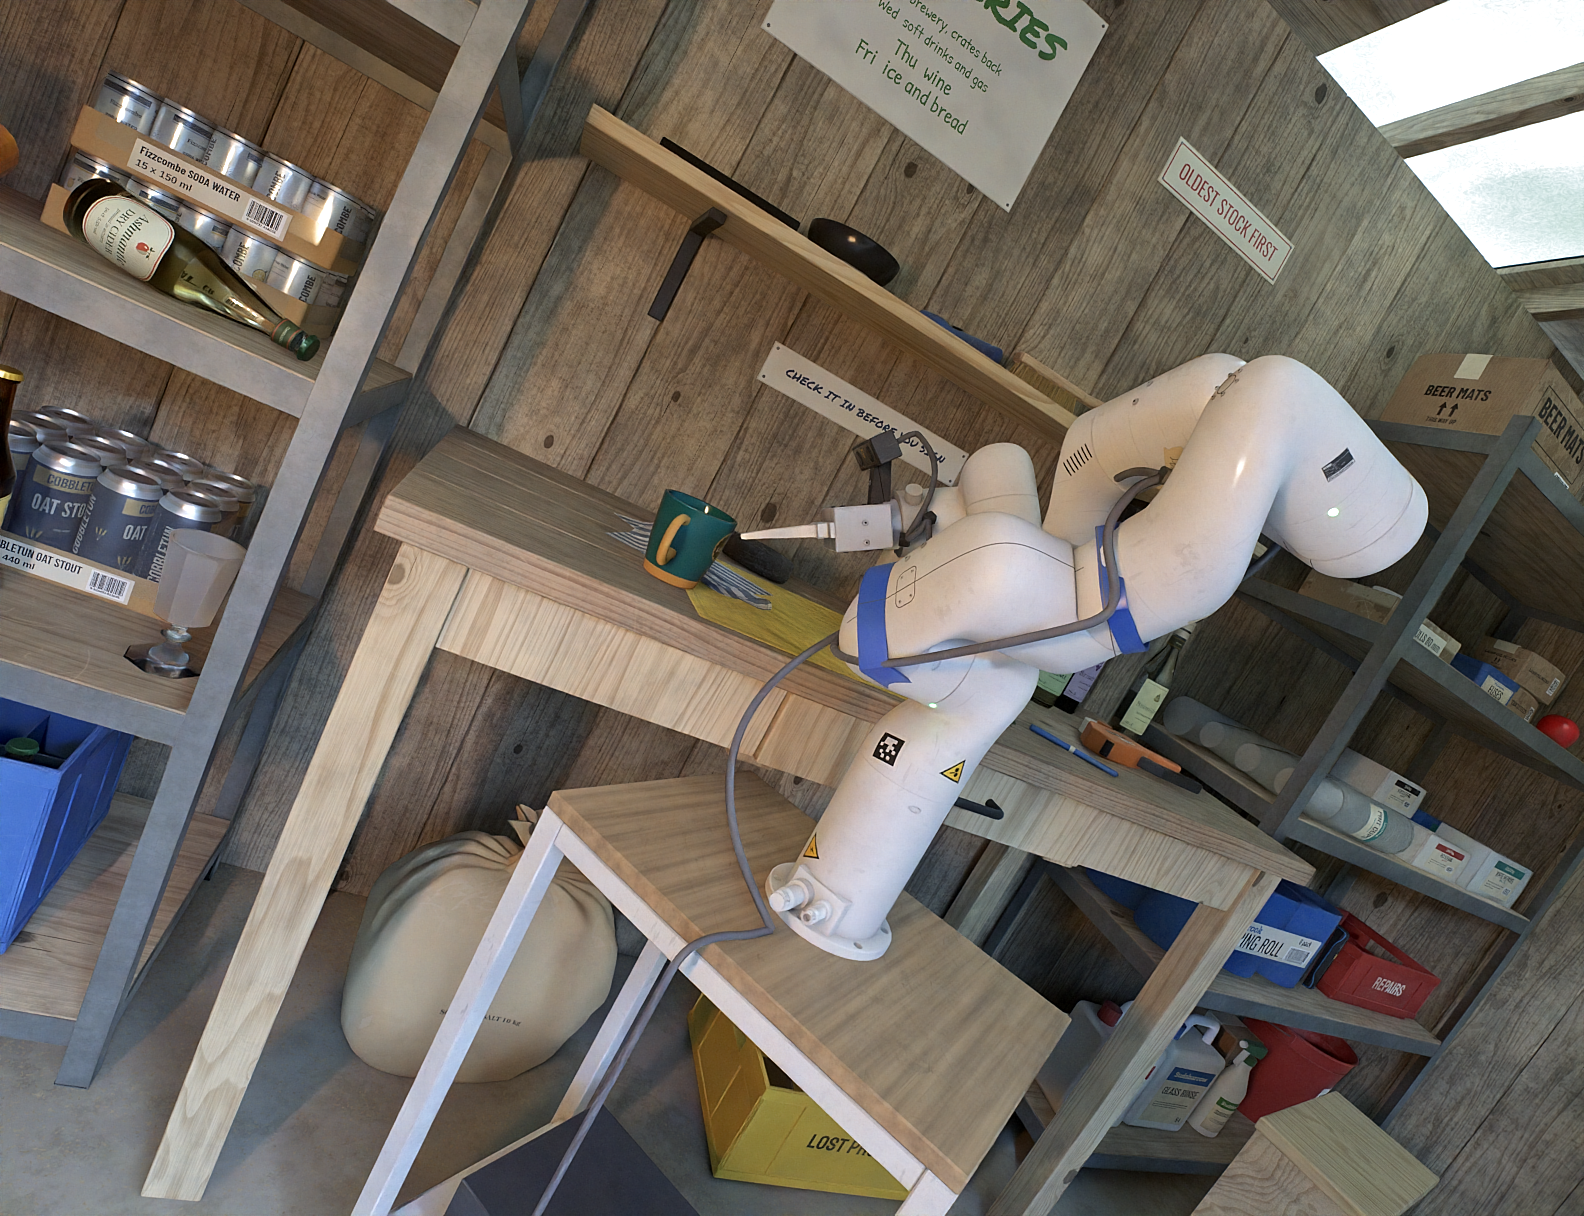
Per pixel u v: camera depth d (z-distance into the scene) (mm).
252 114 1025
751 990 593
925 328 1206
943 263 1385
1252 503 470
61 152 973
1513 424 1335
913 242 1357
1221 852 1169
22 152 961
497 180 1126
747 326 1318
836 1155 1279
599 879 673
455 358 1198
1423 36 1447
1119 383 1569
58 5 927
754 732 900
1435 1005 2039
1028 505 816
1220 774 1572
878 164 1300
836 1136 1265
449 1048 737
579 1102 1021
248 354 735
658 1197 879
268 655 1003
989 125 1331
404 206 736
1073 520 727
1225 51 1419
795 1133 1239
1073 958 2066
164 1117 921
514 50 764
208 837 1228
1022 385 1285
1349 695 1410
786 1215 1232
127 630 895
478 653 778
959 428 1493
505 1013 1128
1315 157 1547
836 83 1239
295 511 788
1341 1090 2143
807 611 1171
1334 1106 1462
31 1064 897
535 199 1164
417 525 693
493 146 1110
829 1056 558
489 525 748
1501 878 1838
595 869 676
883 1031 612
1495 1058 1890
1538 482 1367
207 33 983
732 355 1325
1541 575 1872
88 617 879
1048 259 1442
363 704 748
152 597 935
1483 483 1344
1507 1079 1855
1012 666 664
